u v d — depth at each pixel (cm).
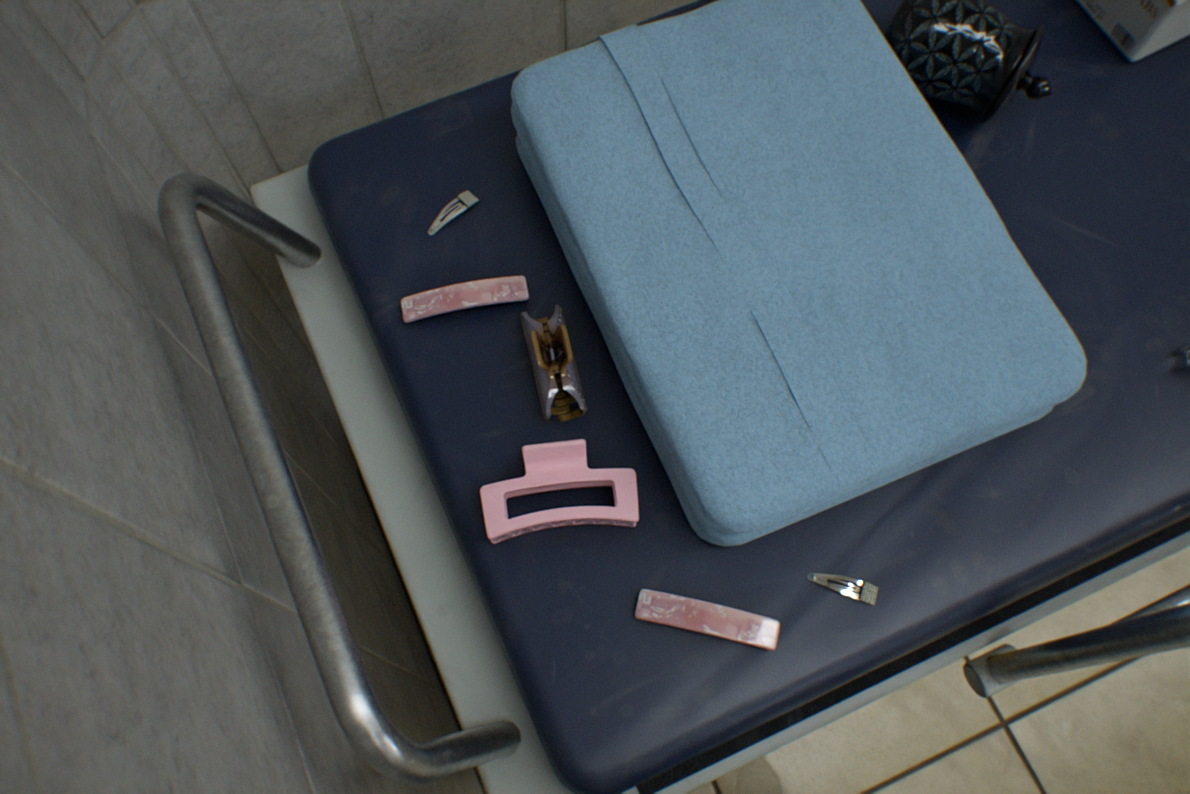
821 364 66.5
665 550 71.4
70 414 44.3
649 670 68.7
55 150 60.7
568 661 69.0
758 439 65.1
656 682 68.5
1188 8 80.0
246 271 106.9
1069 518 71.9
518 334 77.4
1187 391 75.2
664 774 71.8
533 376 76.3
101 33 74.2
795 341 67.1
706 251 69.7
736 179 71.7
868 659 68.9
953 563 70.9
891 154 72.1
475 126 83.7
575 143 72.8
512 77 85.7
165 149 86.2
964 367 66.7
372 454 80.2
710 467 64.6
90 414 46.8
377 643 103.0
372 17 87.9
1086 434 74.0
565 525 71.8
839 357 67.2
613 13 101.1
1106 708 144.5
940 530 71.6
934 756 142.8
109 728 35.2
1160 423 74.3
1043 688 145.5
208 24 81.0
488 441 74.5
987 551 71.1
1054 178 81.6
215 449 68.8
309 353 130.9
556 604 70.2
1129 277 78.4
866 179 71.4
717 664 68.8
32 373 41.9
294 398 120.1
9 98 55.8
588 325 77.6
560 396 75.4
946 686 145.7
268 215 79.9
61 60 69.7
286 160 99.7
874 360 67.1
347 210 81.0
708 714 67.8
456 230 80.3
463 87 101.4
